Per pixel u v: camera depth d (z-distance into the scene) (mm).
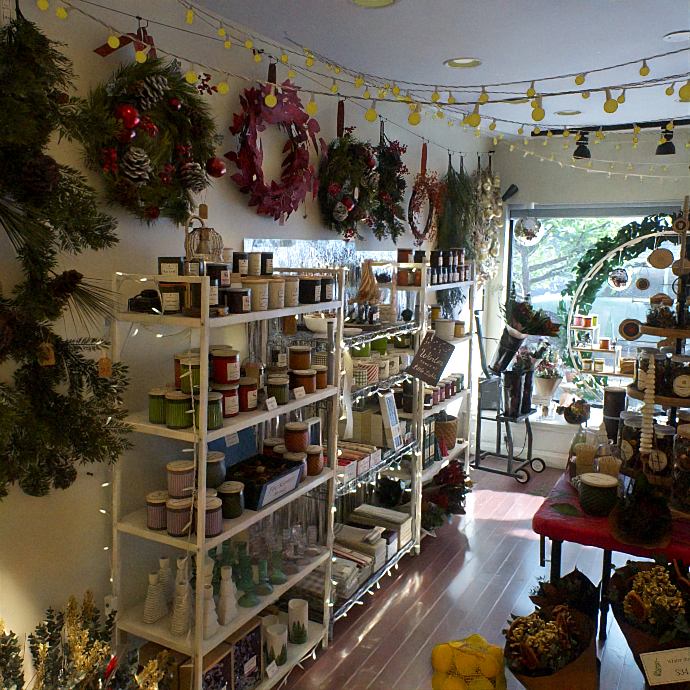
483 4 2337
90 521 2114
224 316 1928
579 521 2151
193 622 2111
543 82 3442
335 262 3317
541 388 4976
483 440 5196
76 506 2062
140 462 2281
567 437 4880
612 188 5028
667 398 2231
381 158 3490
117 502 2092
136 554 2298
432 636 2801
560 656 1731
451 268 3671
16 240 1821
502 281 5516
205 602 2050
